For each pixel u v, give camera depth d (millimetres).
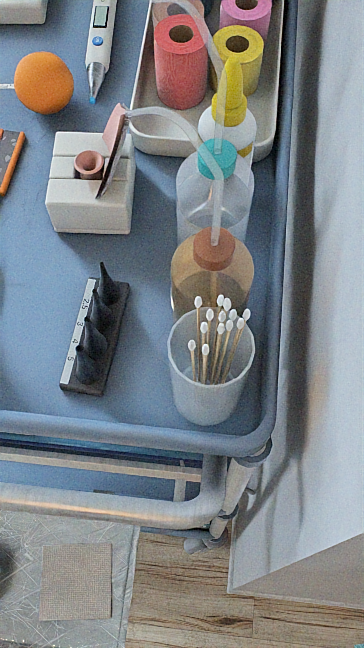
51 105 655
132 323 589
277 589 1026
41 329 586
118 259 616
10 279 608
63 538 701
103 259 616
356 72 485
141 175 657
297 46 1007
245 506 1114
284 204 613
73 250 620
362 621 1267
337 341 453
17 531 704
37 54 643
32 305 596
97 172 595
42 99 647
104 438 534
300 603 1280
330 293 500
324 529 433
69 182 592
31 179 655
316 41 761
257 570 821
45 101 649
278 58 681
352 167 463
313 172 670
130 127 645
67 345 580
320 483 463
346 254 453
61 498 509
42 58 639
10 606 675
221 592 1289
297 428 601
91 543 699
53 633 665
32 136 678
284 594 1176
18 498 510
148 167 661
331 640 1253
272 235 611
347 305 432
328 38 659
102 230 622
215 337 483
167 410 555
